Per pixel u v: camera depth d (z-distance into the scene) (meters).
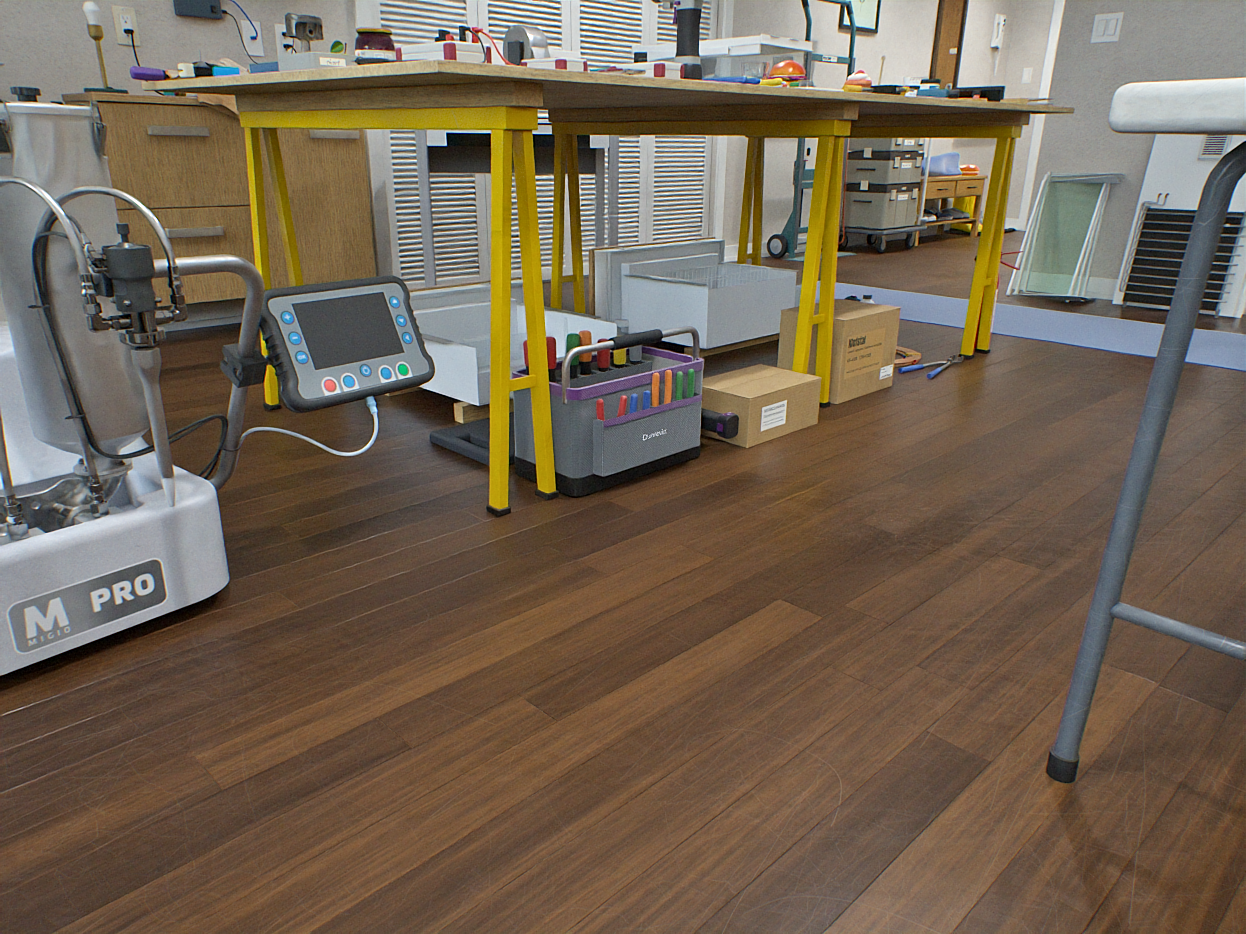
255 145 2.234
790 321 2.594
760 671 1.256
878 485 1.945
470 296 2.807
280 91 2.030
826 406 2.512
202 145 3.044
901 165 5.889
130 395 1.300
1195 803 1.021
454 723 1.137
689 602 1.441
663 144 5.013
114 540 1.258
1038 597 1.473
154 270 1.143
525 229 1.652
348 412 2.418
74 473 1.340
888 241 6.781
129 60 3.110
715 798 1.013
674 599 1.450
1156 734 1.137
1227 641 0.909
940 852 0.942
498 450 1.727
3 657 1.183
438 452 2.118
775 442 2.217
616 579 1.514
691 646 1.316
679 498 1.861
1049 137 4.353
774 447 2.180
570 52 2.354
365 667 1.255
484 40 4.070
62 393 1.246
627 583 1.500
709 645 1.319
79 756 1.075
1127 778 1.058
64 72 2.993
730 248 5.569
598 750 1.090
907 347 3.267
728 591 1.478
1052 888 0.901
